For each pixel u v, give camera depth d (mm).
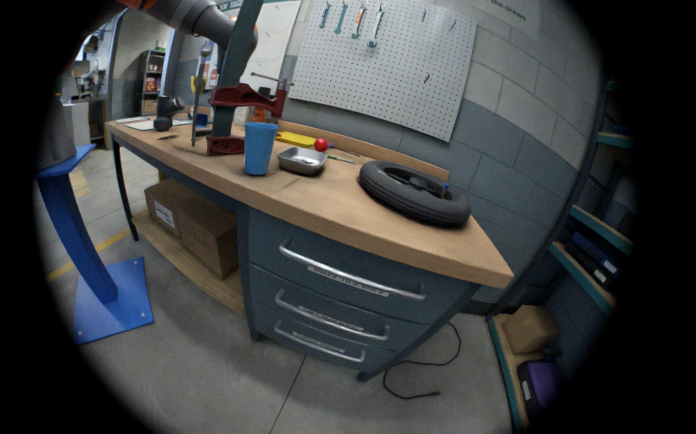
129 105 2012
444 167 789
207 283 676
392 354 418
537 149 606
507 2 389
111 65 1214
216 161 383
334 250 333
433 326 359
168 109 486
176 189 901
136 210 1052
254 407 382
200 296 754
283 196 318
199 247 715
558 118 506
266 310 478
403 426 374
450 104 680
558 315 569
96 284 361
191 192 928
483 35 519
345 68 744
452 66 617
